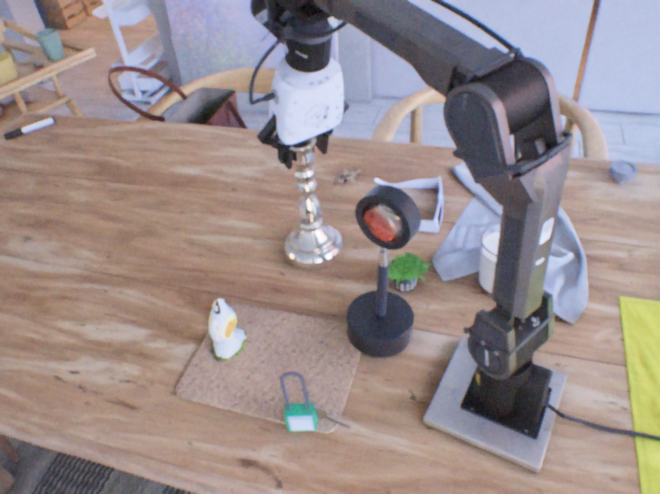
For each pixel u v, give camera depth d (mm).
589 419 679
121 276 962
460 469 646
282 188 1124
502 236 515
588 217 973
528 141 491
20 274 988
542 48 2608
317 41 629
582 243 924
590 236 935
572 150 1490
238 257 972
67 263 1001
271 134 744
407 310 792
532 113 458
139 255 1000
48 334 869
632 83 2589
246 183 1150
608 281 853
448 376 731
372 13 512
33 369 817
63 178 1231
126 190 1170
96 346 841
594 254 901
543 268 535
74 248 1033
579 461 640
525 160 497
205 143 1295
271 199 1098
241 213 1071
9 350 850
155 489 1432
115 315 888
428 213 1021
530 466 632
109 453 704
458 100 452
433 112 2870
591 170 1081
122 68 1557
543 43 2591
